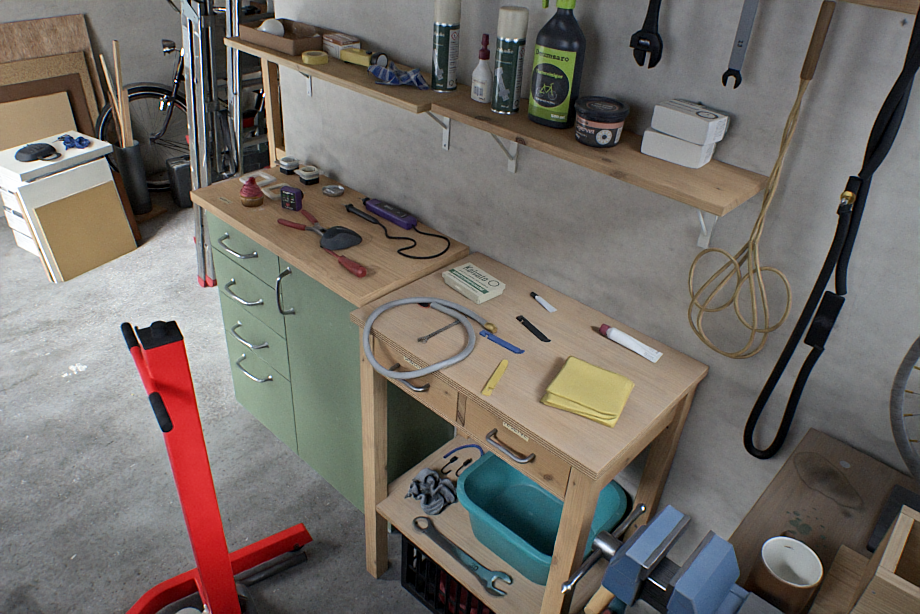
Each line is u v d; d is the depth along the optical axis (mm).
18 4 3296
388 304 1477
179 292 3122
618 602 1364
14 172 2984
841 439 1244
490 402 1255
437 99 1449
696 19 1147
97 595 1846
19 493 2117
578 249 1510
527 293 1576
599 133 1208
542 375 1329
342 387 1809
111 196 3276
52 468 2211
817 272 1164
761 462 1383
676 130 1155
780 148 1087
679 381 1335
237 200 1903
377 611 1861
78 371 2623
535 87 1285
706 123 1110
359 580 1939
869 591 831
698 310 1356
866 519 1065
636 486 1655
